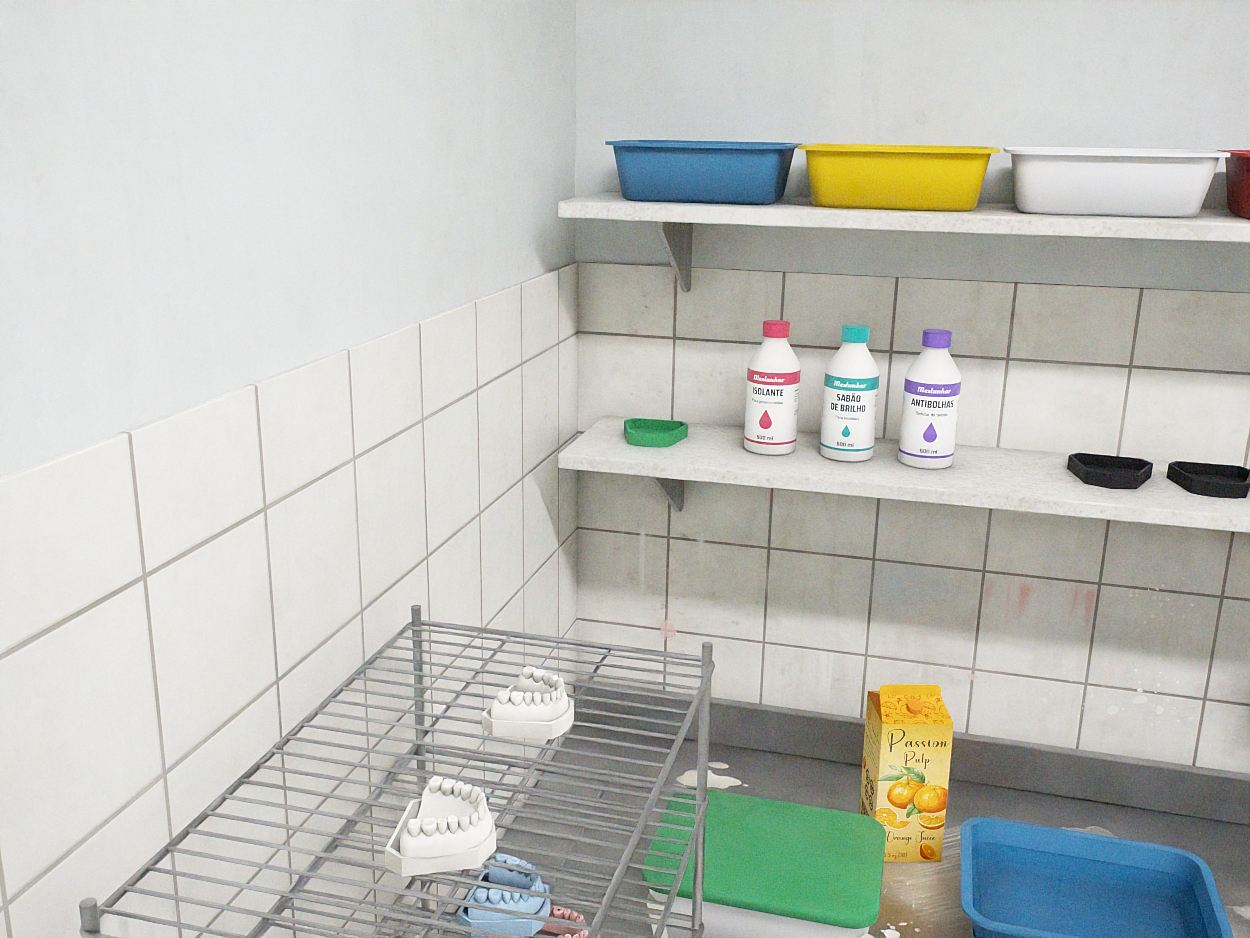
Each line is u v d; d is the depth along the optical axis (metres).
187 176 0.827
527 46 1.443
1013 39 1.482
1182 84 1.448
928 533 1.671
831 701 1.780
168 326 0.821
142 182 0.782
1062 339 1.555
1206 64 1.436
